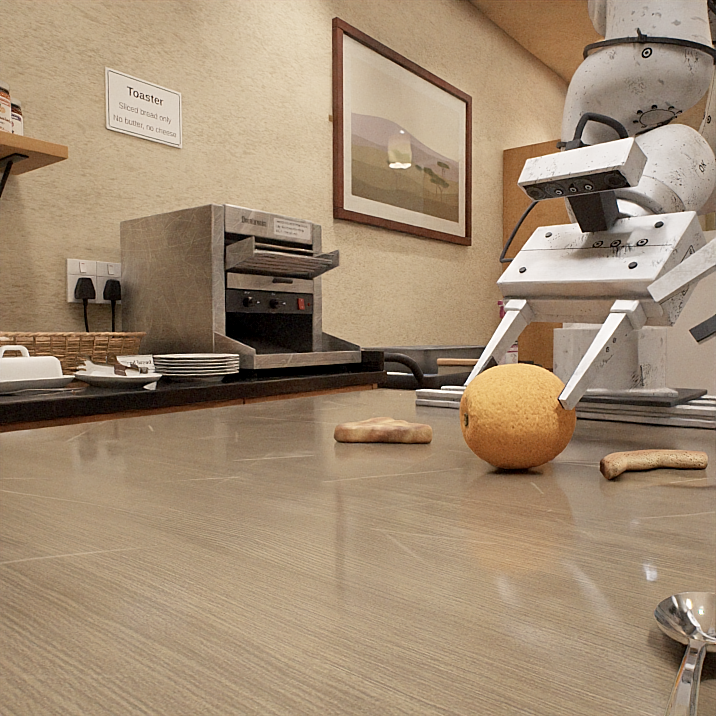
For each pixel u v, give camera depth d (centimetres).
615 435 60.5
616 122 50.1
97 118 169.7
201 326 146.3
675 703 14.8
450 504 36.5
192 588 24.6
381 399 93.7
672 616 20.9
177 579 25.5
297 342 173.6
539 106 393.5
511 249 354.8
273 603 23.2
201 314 146.1
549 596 23.8
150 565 27.1
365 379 155.6
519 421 42.3
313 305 169.7
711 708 16.8
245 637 20.7
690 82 52.2
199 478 43.2
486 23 337.7
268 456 50.8
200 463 48.2
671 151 51.2
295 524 32.8
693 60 51.8
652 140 52.6
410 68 278.6
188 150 192.3
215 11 199.3
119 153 174.8
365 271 261.1
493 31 344.1
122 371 114.6
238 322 186.7
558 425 42.8
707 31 52.9
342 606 23.0
